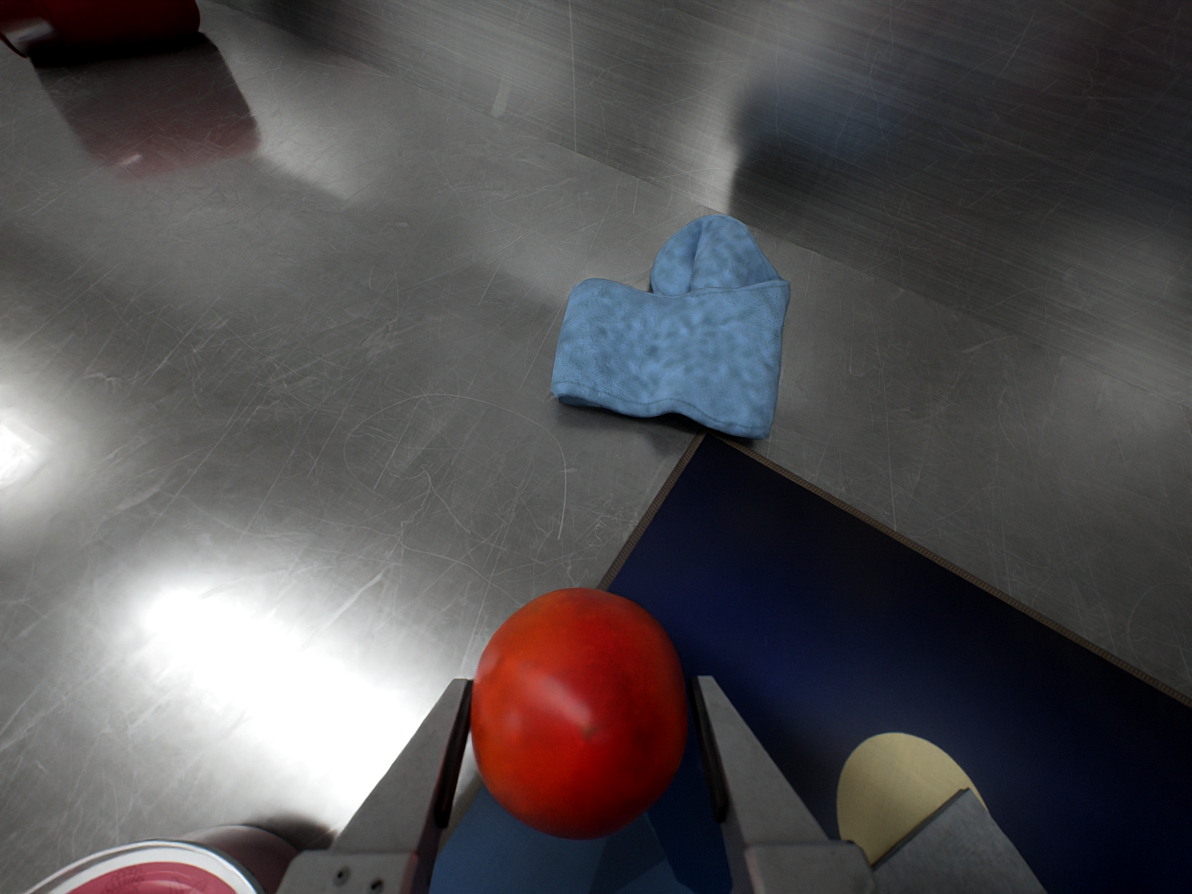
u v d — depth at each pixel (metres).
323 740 0.170
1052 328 0.289
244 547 0.199
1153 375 0.282
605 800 0.098
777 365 0.244
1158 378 0.282
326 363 0.246
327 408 0.234
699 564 0.212
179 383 0.233
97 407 0.223
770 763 0.103
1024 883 0.163
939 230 0.279
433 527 0.211
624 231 0.317
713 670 0.191
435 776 0.099
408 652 0.186
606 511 0.221
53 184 0.290
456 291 0.278
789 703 0.188
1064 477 0.254
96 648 0.177
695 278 0.264
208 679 0.176
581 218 0.319
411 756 0.103
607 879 0.158
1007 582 0.223
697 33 0.264
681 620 0.199
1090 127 0.219
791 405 0.260
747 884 0.084
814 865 0.084
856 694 0.192
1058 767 0.186
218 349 0.244
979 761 0.184
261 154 0.321
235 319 0.254
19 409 0.219
